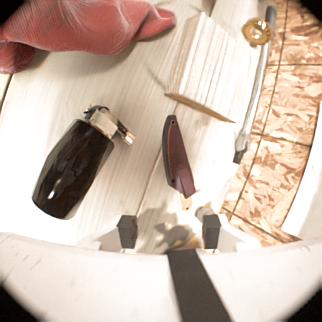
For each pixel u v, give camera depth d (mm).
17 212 183
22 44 119
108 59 202
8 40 87
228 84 268
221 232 97
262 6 335
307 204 274
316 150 281
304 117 316
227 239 92
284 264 52
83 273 55
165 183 300
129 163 256
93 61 193
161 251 342
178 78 230
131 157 255
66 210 161
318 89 294
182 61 229
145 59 228
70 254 65
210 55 235
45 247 67
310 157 289
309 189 278
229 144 367
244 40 323
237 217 395
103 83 208
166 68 248
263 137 391
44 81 170
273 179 349
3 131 157
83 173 166
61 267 57
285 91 361
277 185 339
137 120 246
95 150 171
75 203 169
